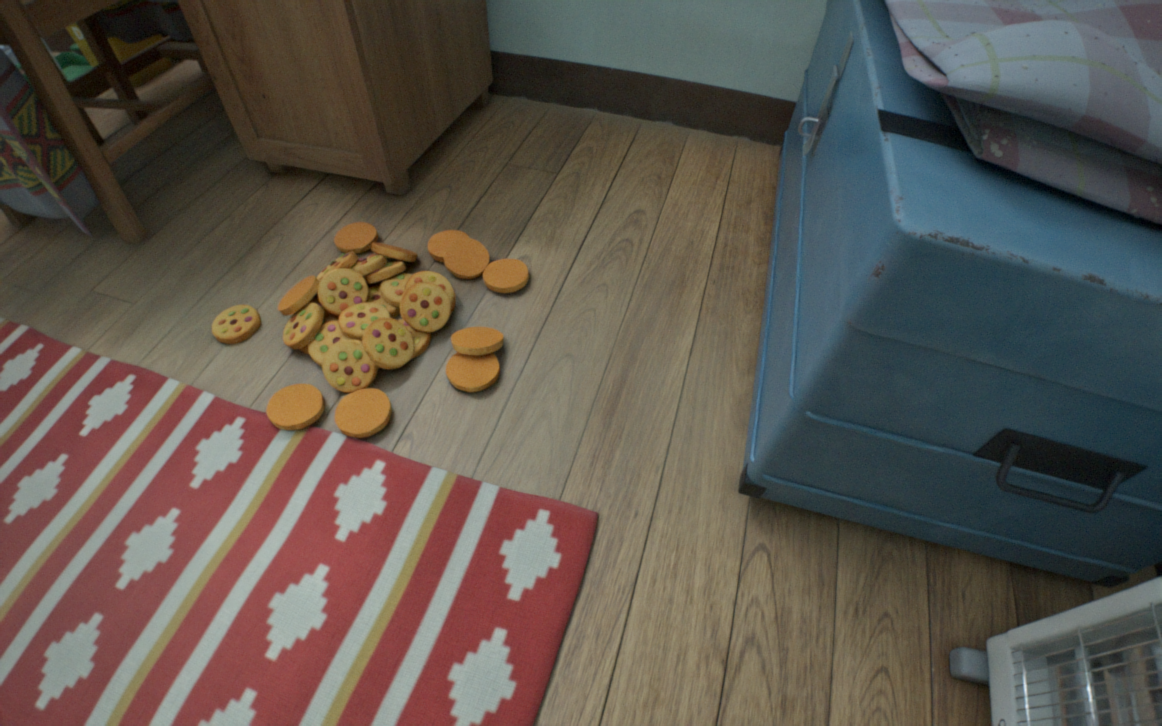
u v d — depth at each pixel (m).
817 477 0.596
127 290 0.903
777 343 0.674
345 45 0.814
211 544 0.633
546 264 0.976
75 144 0.810
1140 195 0.350
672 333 0.885
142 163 1.164
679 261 0.996
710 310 0.922
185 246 0.980
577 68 1.268
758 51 1.121
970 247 0.328
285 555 0.631
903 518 0.613
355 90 0.879
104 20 1.093
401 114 0.989
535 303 0.914
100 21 1.094
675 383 0.823
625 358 0.849
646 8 1.117
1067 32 0.338
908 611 0.623
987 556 0.667
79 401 0.746
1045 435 0.438
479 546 0.650
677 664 0.583
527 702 0.547
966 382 0.420
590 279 0.956
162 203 1.065
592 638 0.597
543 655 0.577
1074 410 0.406
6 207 0.973
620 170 1.178
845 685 0.572
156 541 0.629
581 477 0.720
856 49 0.577
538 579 0.628
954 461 0.503
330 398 0.780
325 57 0.849
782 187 0.993
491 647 0.580
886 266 0.361
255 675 0.547
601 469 0.729
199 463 0.697
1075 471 0.459
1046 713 0.486
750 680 0.574
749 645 0.597
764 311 0.850
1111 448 0.424
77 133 0.804
